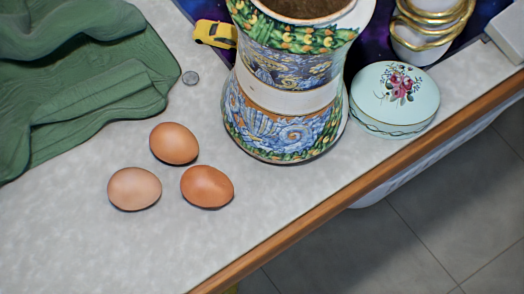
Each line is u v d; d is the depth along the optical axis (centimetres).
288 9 99.1
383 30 114.6
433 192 205.4
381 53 113.1
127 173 99.7
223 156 106.0
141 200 99.7
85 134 105.9
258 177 105.1
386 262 197.6
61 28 103.8
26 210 102.0
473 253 199.5
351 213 202.2
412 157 108.7
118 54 110.8
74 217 101.9
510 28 112.0
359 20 86.0
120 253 100.3
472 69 112.8
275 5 97.9
